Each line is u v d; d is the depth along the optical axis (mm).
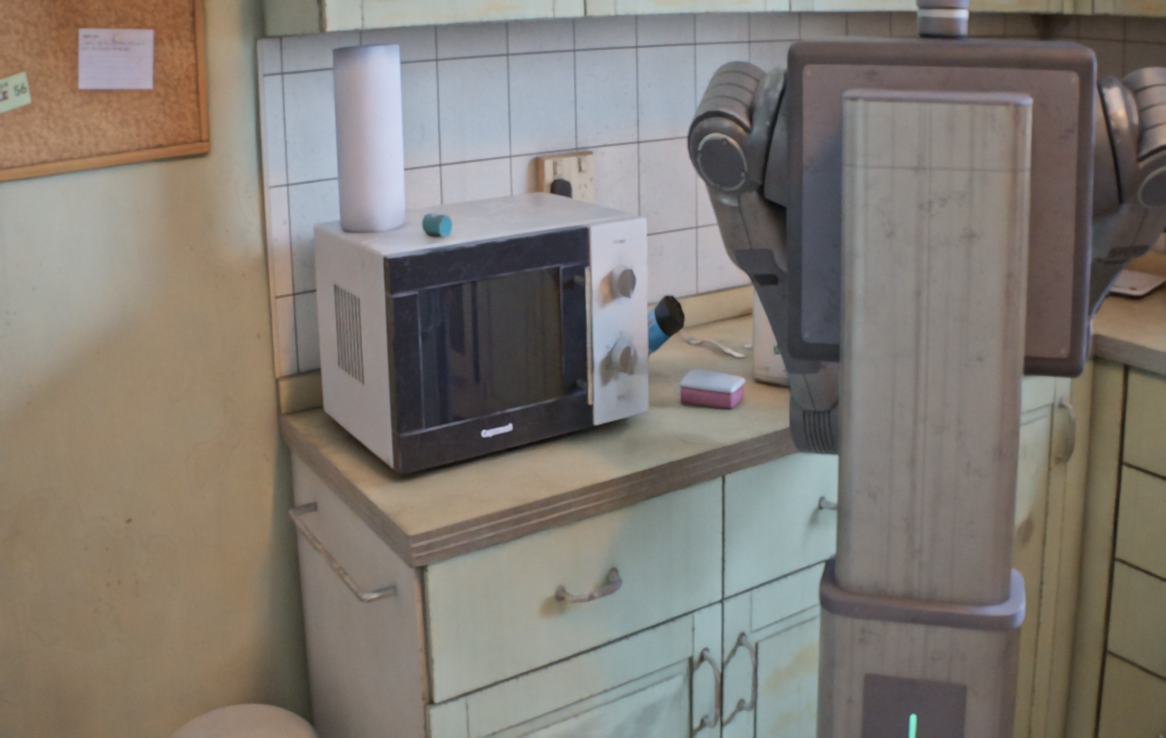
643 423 1988
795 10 2202
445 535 1623
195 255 1977
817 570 2044
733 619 1950
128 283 1919
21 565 1878
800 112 1344
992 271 1189
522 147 2287
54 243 1841
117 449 1946
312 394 2110
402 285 1711
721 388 2033
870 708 1298
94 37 1819
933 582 1267
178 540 2028
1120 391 2384
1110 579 2464
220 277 2007
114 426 1938
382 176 1869
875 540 1281
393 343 1717
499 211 2020
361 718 1936
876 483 1270
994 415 1214
